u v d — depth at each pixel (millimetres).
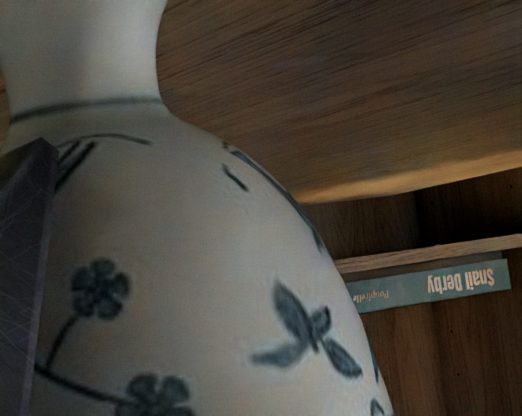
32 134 164
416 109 423
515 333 2159
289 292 155
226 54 276
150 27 171
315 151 509
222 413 145
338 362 156
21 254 137
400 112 425
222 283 150
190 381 145
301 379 151
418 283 2006
